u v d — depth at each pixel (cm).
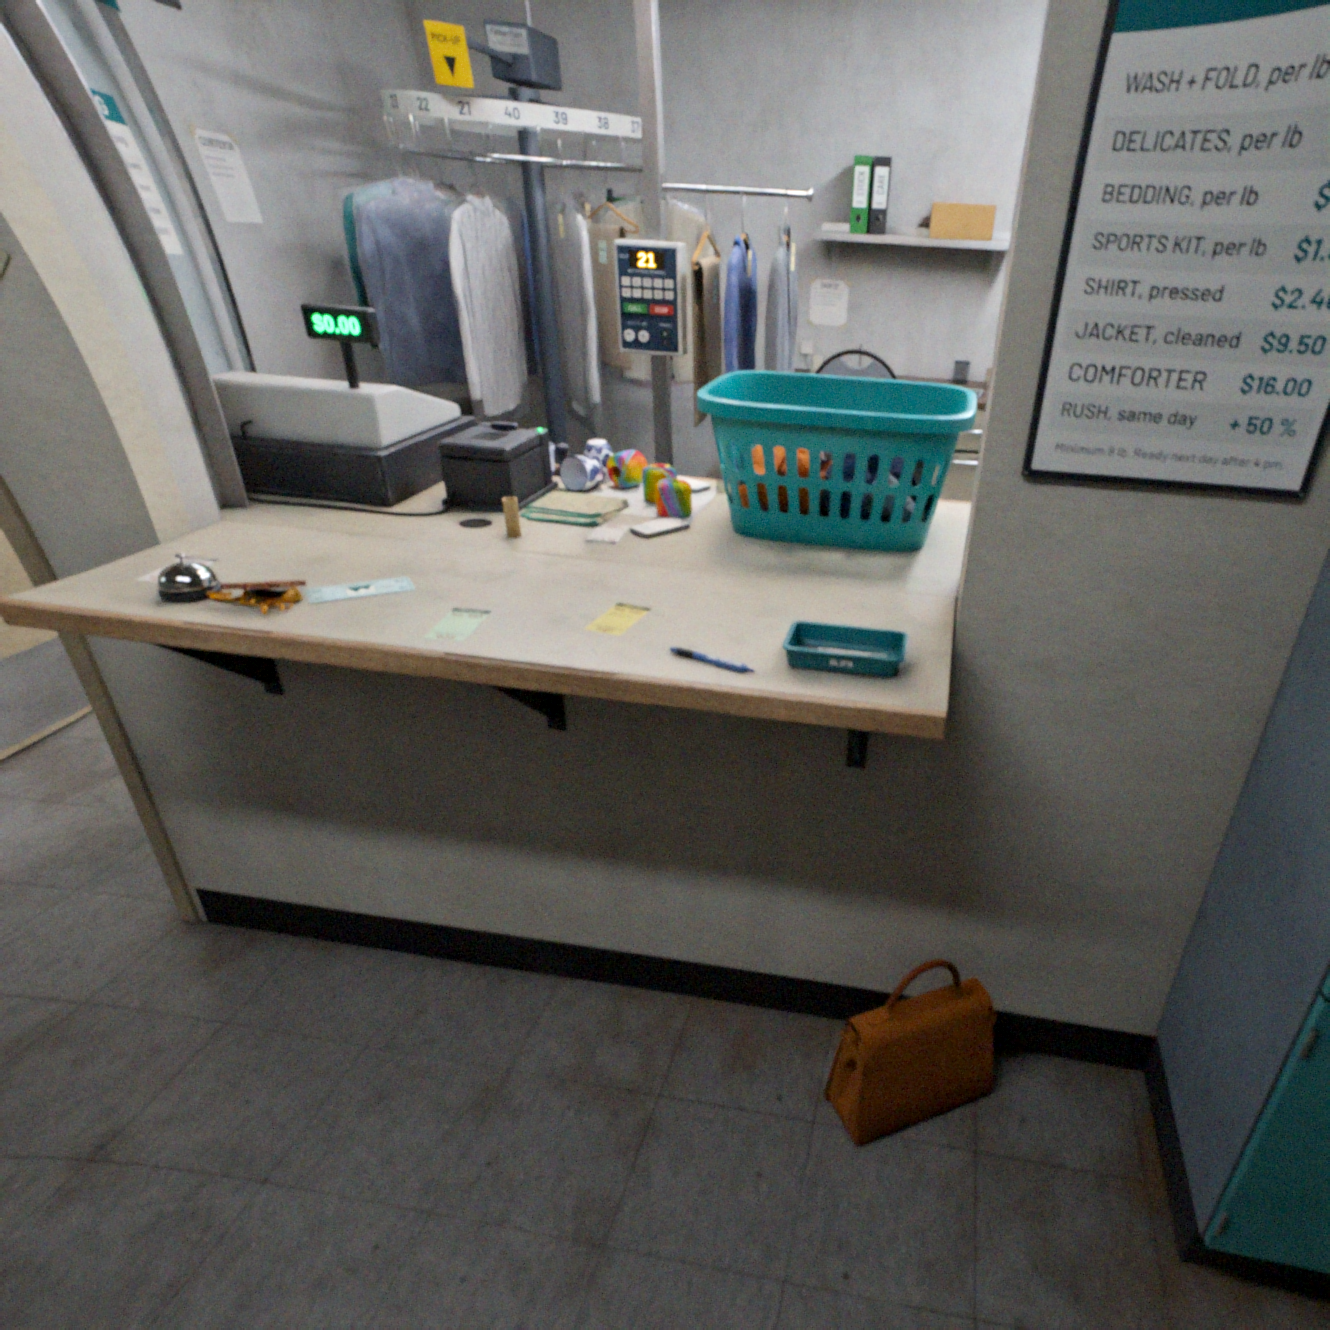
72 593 142.8
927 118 418.9
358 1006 194.9
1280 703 141.3
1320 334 117.3
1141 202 113.3
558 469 213.2
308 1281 146.8
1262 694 144.1
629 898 189.3
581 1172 164.4
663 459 337.6
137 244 160.9
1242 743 148.9
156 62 322.5
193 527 170.3
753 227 452.6
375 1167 163.6
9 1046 184.5
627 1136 170.9
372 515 182.8
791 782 167.5
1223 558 134.5
